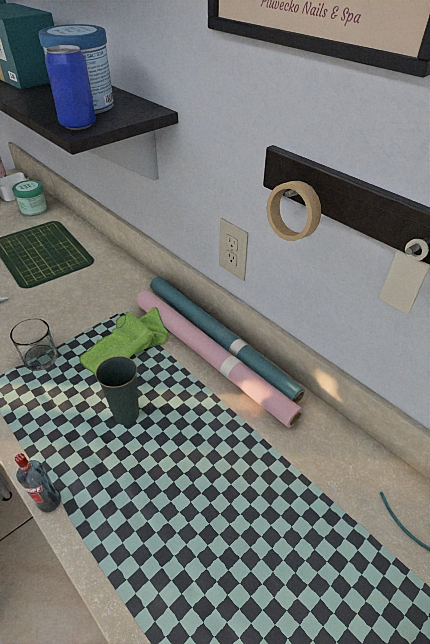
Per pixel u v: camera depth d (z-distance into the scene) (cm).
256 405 90.6
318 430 86.4
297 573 67.6
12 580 146.7
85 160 126.8
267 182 74.4
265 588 66.1
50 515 73.9
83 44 76.1
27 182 144.9
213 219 93.8
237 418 88.2
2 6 97.0
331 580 66.6
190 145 88.0
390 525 73.1
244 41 66.7
